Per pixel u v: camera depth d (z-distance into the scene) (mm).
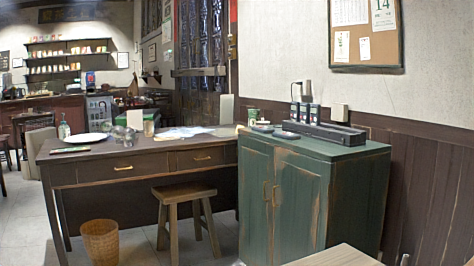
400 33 1198
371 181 1261
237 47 2480
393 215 1344
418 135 1202
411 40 1172
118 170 1596
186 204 2391
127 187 2169
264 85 2202
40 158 1409
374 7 1300
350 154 1176
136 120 2086
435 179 1140
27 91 5583
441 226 1113
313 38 1711
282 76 2008
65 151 1505
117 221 2169
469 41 929
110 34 6191
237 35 2461
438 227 1126
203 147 1789
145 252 2096
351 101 1523
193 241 2270
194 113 3446
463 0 907
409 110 1231
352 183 1208
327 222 1182
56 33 5671
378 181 1283
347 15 1452
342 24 1491
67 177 1481
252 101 2366
